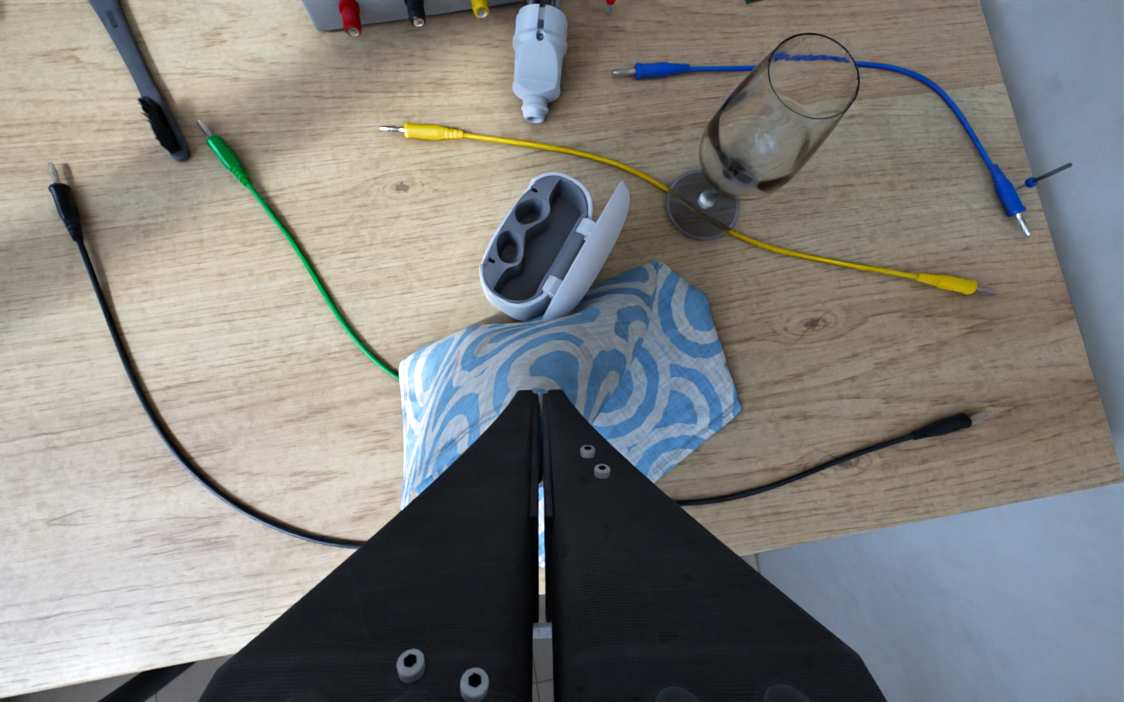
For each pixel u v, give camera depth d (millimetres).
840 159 362
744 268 346
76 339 315
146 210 329
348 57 352
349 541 307
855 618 756
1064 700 457
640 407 326
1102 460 342
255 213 333
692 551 64
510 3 365
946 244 358
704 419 327
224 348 319
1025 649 488
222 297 324
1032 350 350
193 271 325
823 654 50
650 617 54
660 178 352
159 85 341
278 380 318
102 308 315
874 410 338
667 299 317
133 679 725
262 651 51
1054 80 390
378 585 59
